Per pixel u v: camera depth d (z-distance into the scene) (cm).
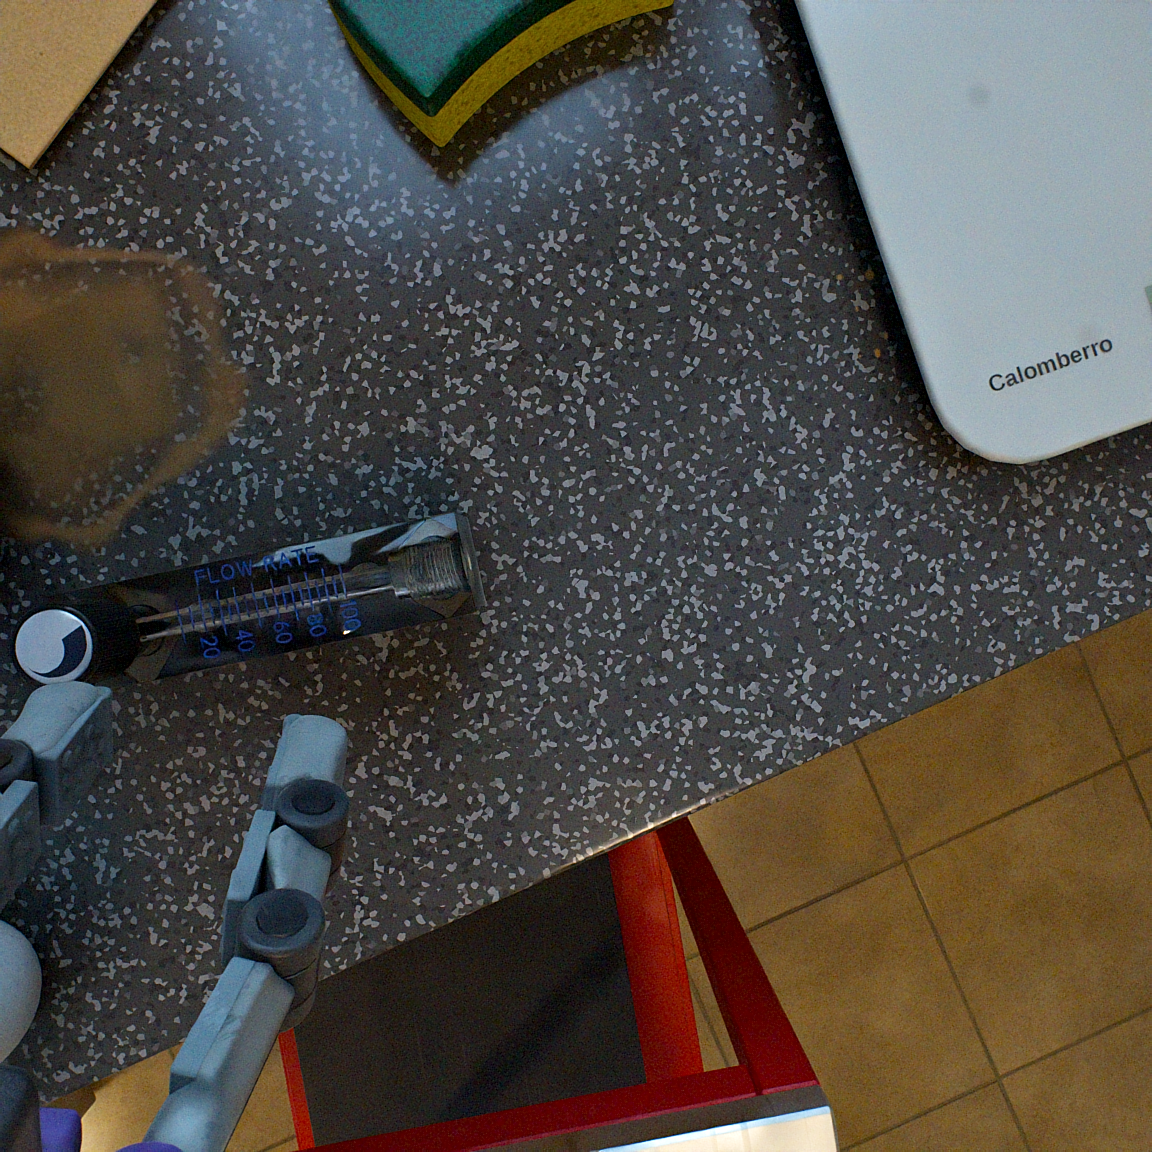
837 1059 117.9
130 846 24.4
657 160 24.4
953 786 117.5
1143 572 25.3
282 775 15.9
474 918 83.1
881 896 117.6
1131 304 23.2
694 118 24.4
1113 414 23.3
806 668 25.0
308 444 24.3
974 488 25.0
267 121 24.0
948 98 22.9
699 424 24.7
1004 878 118.2
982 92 22.9
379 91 24.1
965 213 23.0
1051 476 25.1
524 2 21.5
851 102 22.8
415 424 24.4
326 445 24.3
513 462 24.5
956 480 25.0
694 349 24.6
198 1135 10.7
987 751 117.6
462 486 24.5
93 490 24.1
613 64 24.3
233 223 24.0
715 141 24.5
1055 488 25.1
